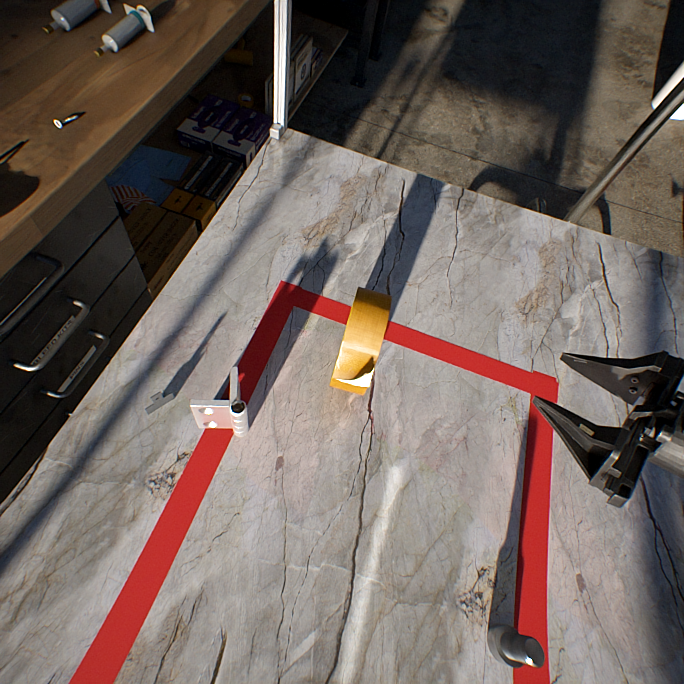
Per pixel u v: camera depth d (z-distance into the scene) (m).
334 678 0.451
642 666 0.501
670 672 0.505
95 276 0.780
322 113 2.203
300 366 0.612
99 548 0.477
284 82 0.770
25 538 0.476
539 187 2.147
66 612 0.451
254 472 0.535
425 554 0.517
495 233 0.798
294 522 0.514
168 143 1.647
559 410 0.423
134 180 1.516
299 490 0.531
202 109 1.669
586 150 2.345
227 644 0.452
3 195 0.570
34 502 0.491
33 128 0.634
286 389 0.593
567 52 2.815
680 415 0.393
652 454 0.399
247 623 0.462
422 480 0.558
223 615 0.463
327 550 0.504
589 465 0.421
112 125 0.661
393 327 0.666
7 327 0.584
